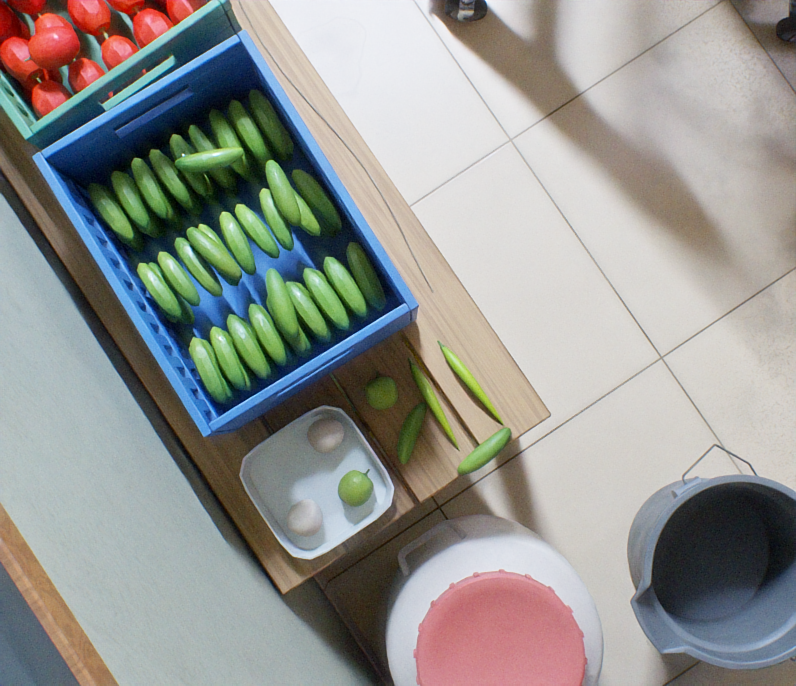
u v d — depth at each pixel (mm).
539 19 2029
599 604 1958
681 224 2004
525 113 2017
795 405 1983
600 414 1981
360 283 1418
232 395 1438
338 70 2022
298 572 1516
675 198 2007
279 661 1308
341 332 1464
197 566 1234
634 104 2019
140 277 1422
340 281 1413
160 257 1423
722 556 1957
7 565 746
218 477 1525
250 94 1438
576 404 1982
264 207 1423
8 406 984
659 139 2015
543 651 1526
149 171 1430
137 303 1384
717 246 2002
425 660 1522
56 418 1093
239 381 1411
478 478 1973
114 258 1396
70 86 1430
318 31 2026
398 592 1663
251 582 1428
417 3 2030
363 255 1419
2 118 1558
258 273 1522
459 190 2007
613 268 1999
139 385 1547
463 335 1539
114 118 1338
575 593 1593
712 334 1991
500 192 2007
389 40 2026
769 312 1994
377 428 1530
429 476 1526
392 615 1613
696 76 2023
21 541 778
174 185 1422
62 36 1369
